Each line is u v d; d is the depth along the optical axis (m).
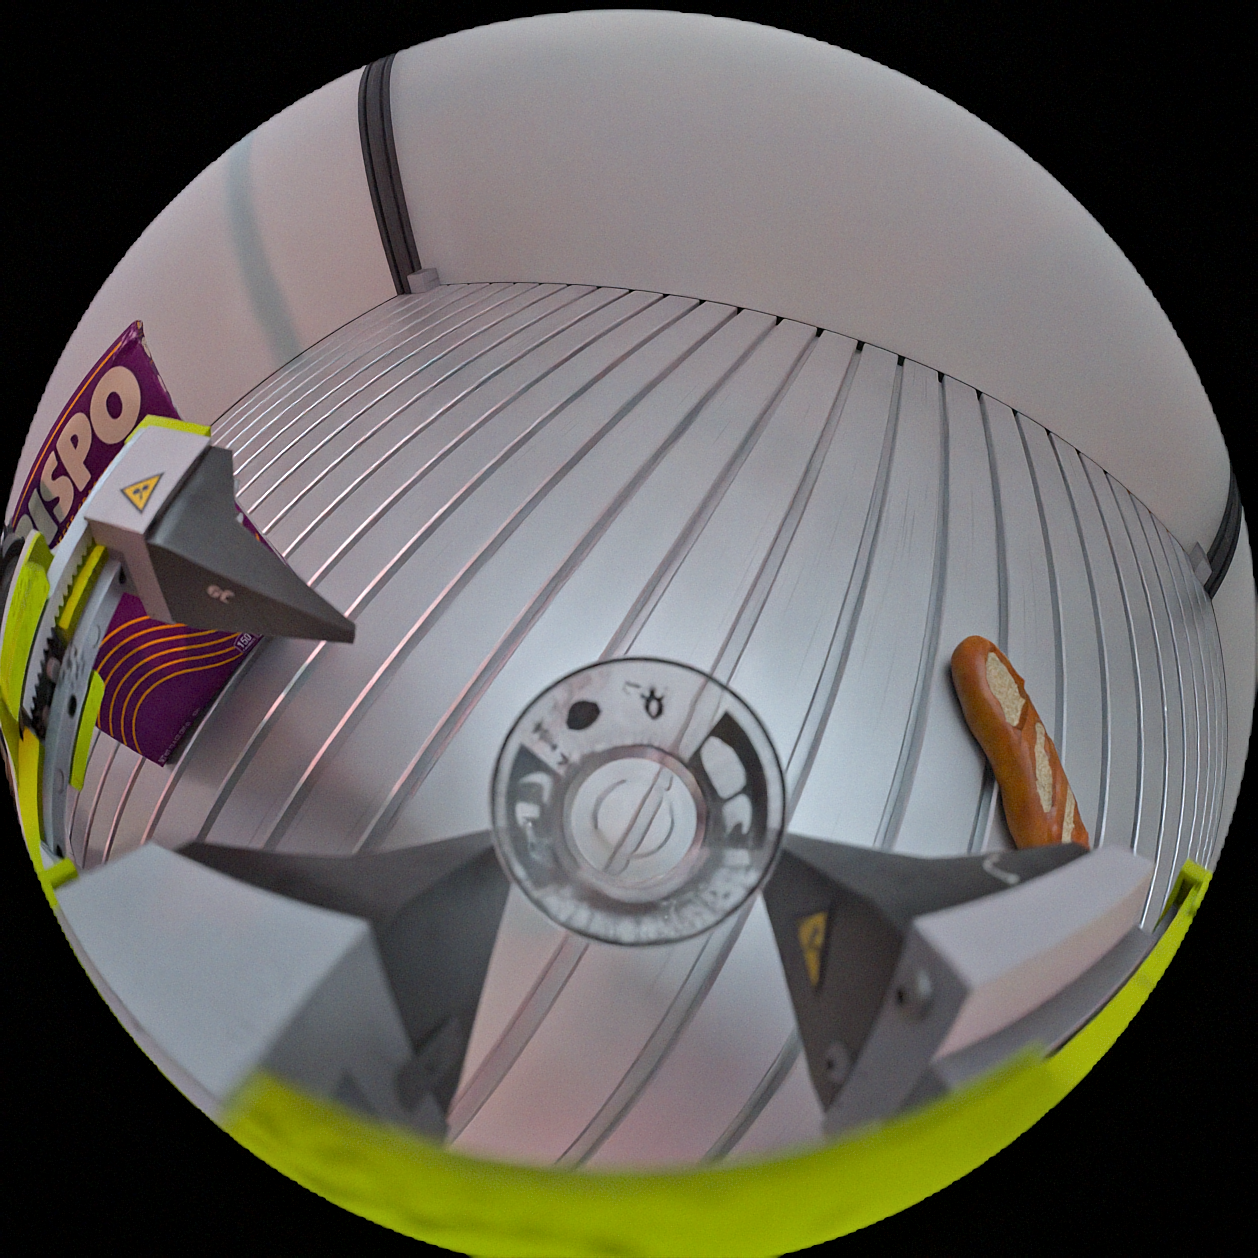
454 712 0.211
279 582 0.092
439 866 0.056
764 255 0.384
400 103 0.251
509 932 0.157
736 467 0.306
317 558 0.266
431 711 0.207
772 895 0.074
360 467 0.315
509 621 0.232
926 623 0.222
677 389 0.343
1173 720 0.166
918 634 0.218
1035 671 0.201
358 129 0.274
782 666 0.212
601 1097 0.120
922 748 0.186
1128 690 0.186
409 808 0.183
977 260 0.254
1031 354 0.295
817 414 0.323
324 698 0.213
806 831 0.173
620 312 0.446
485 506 0.278
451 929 0.051
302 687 0.216
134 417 0.102
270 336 0.446
